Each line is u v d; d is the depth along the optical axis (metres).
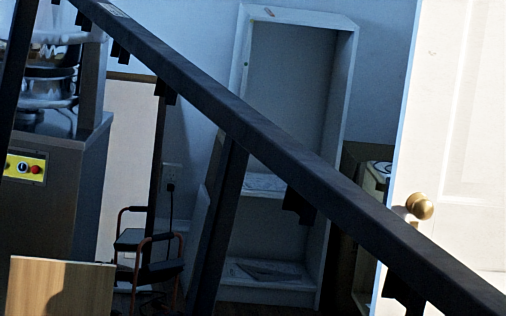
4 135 2.322
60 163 4.288
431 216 3.195
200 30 5.231
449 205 3.251
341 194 1.097
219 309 5.018
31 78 4.320
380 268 3.256
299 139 5.313
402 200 3.230
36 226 4.324
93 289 3.707
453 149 3.241
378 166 4.835
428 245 1.000
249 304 5.108
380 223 1.032
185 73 1.482
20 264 3.672
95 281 3.704
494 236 3.281
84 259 4.558
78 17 1.940
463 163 3.244
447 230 3.260
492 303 0.891
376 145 5.343
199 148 5.303
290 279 5.163
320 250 5.134
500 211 3.273
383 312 3.269
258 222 5.347
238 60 5.078
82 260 4.525
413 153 3.216
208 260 1.370
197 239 5.078
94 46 4.379
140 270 4.739
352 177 5.044
